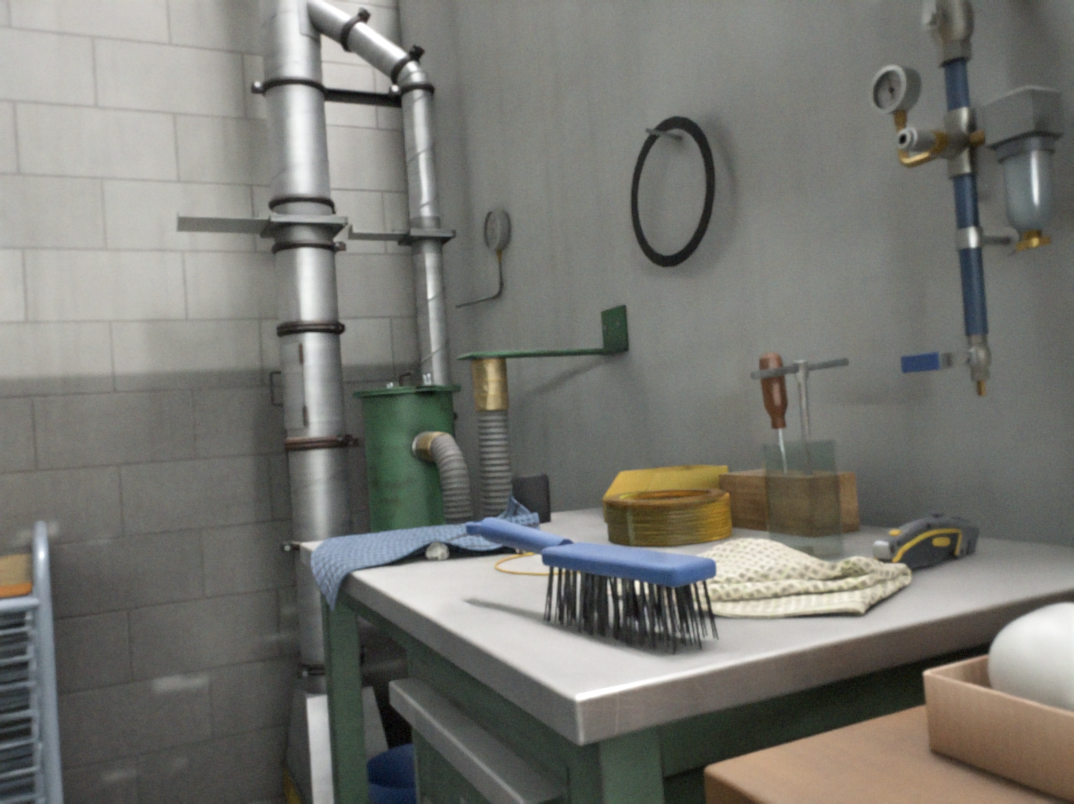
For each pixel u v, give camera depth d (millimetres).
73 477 2380
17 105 2367
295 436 2344
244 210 2602
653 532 1063
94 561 2391
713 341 1424
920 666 656
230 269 2577
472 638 673
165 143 2519
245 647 2544
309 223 2345
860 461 1151
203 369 2532
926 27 914
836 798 403
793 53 1221
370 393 1953
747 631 634
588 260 1787
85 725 2363
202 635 2497
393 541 1272
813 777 427
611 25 1656
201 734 2483
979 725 421
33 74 2386
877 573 713
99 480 2406
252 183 2615
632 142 1612
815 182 1197
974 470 996
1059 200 889
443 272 2341
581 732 513
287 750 2525
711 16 1382
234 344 2571
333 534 2340
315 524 2328
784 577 730
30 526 2332
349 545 1262
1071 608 432
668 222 1521
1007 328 949
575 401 1874
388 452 1960
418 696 847
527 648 630
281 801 2524
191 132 2550
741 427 1371
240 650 2537
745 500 1154
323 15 2370
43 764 1725
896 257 1079
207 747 2488
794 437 1263
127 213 2468
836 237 1167
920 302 1051
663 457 1576
